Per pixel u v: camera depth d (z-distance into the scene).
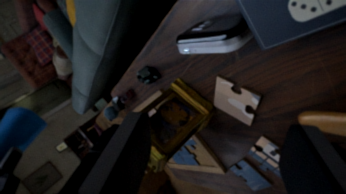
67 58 2.174
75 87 1.184
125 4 0.428
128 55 0.968
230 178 0.509
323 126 0.206
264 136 0.332
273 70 0.257
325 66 0.213
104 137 0.070
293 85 0.250
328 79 0.218
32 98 5.809
